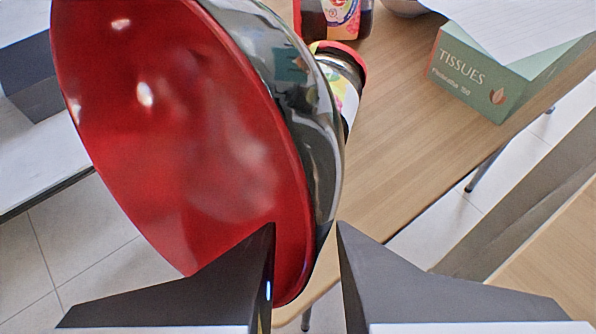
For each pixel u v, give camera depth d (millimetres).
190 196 162
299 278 93
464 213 1151
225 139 162
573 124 1317
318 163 80
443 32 413
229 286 78
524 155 1256
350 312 89
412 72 480
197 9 69
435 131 427
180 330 63
